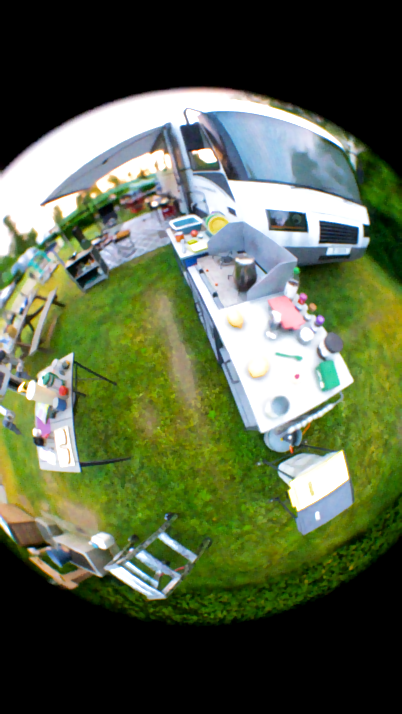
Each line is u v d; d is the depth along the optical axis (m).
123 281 2.510
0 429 1.771
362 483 0.751
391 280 1.630
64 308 2.666
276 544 0.716
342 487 0.458
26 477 1.239
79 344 2.079
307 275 1.916
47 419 0.879
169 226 3.325
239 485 1.093
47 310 2.066
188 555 0.633
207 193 1.465
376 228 1.323
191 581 0.532
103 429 1.485
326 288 1.763
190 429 1.385
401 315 1.325
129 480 1.237
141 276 2.422
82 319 2.324
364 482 0.745
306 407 0.587
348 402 1.172
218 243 1.107
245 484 1.091
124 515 1.048
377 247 1.627
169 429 1.413
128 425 1.483
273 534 0.792
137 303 2.171
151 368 1.683
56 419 0.867
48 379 0.819
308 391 0.612
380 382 1.124
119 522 1.010
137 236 3.421
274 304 0.751
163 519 1.023
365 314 1.499
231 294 0.926
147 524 0.992
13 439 1.602
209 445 1.297
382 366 1.186
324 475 0.529
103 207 3.389
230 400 1.435
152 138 1.042
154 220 3.858
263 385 0.664
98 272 2.608
